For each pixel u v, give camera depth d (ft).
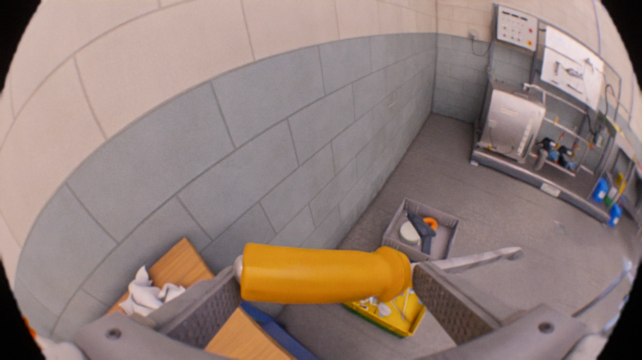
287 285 0.277
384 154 4.886
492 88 4.559
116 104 0.794
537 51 3.562
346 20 2.187
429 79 6.999
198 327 0.180
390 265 0.344
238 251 2.103
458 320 0.174
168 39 0.904
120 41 0.641
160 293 0.952
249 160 1.872
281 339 2.450
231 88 1.461
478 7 4.461
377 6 2.595
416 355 2.399
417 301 2.874
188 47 1.045
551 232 3.145
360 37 2.551
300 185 2.637
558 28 2.184
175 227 1.414
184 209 1.453
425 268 0.304
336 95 2.597
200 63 1.171
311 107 2.304
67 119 0.512
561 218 3.262
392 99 4.241
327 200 3.337
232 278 0.300
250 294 0.270
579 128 3.429
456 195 4.967
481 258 0.454
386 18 2.941
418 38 4.659
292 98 2.028
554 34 2.290
